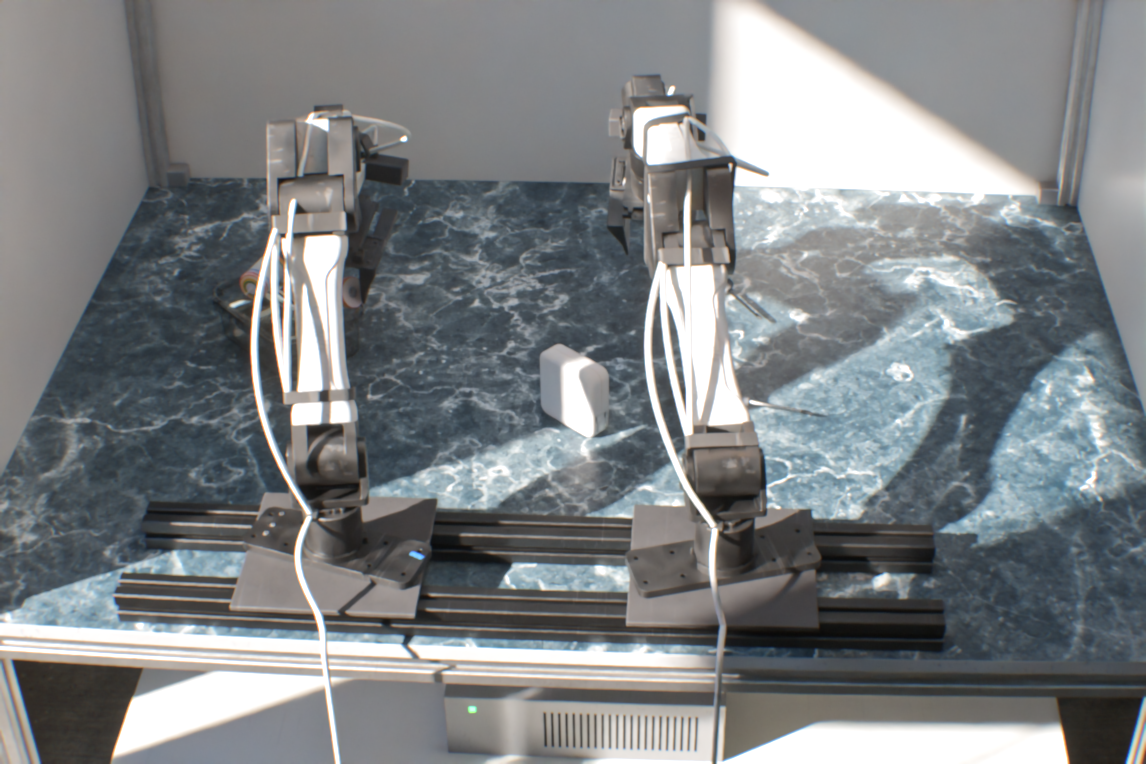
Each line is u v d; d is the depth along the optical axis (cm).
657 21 261.7
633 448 222.7
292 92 271.6
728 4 259.5
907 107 266.7
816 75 264.9
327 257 191.9
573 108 270.5
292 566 198.1
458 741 261.3
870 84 265.1
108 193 258.6
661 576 194.6
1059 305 248.1
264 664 199.1
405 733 266.2
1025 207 270.5
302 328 192.2
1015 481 216.2
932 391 231.7
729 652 193.0
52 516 212.7
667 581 194.0
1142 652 191.2
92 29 247.5
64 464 221.1
